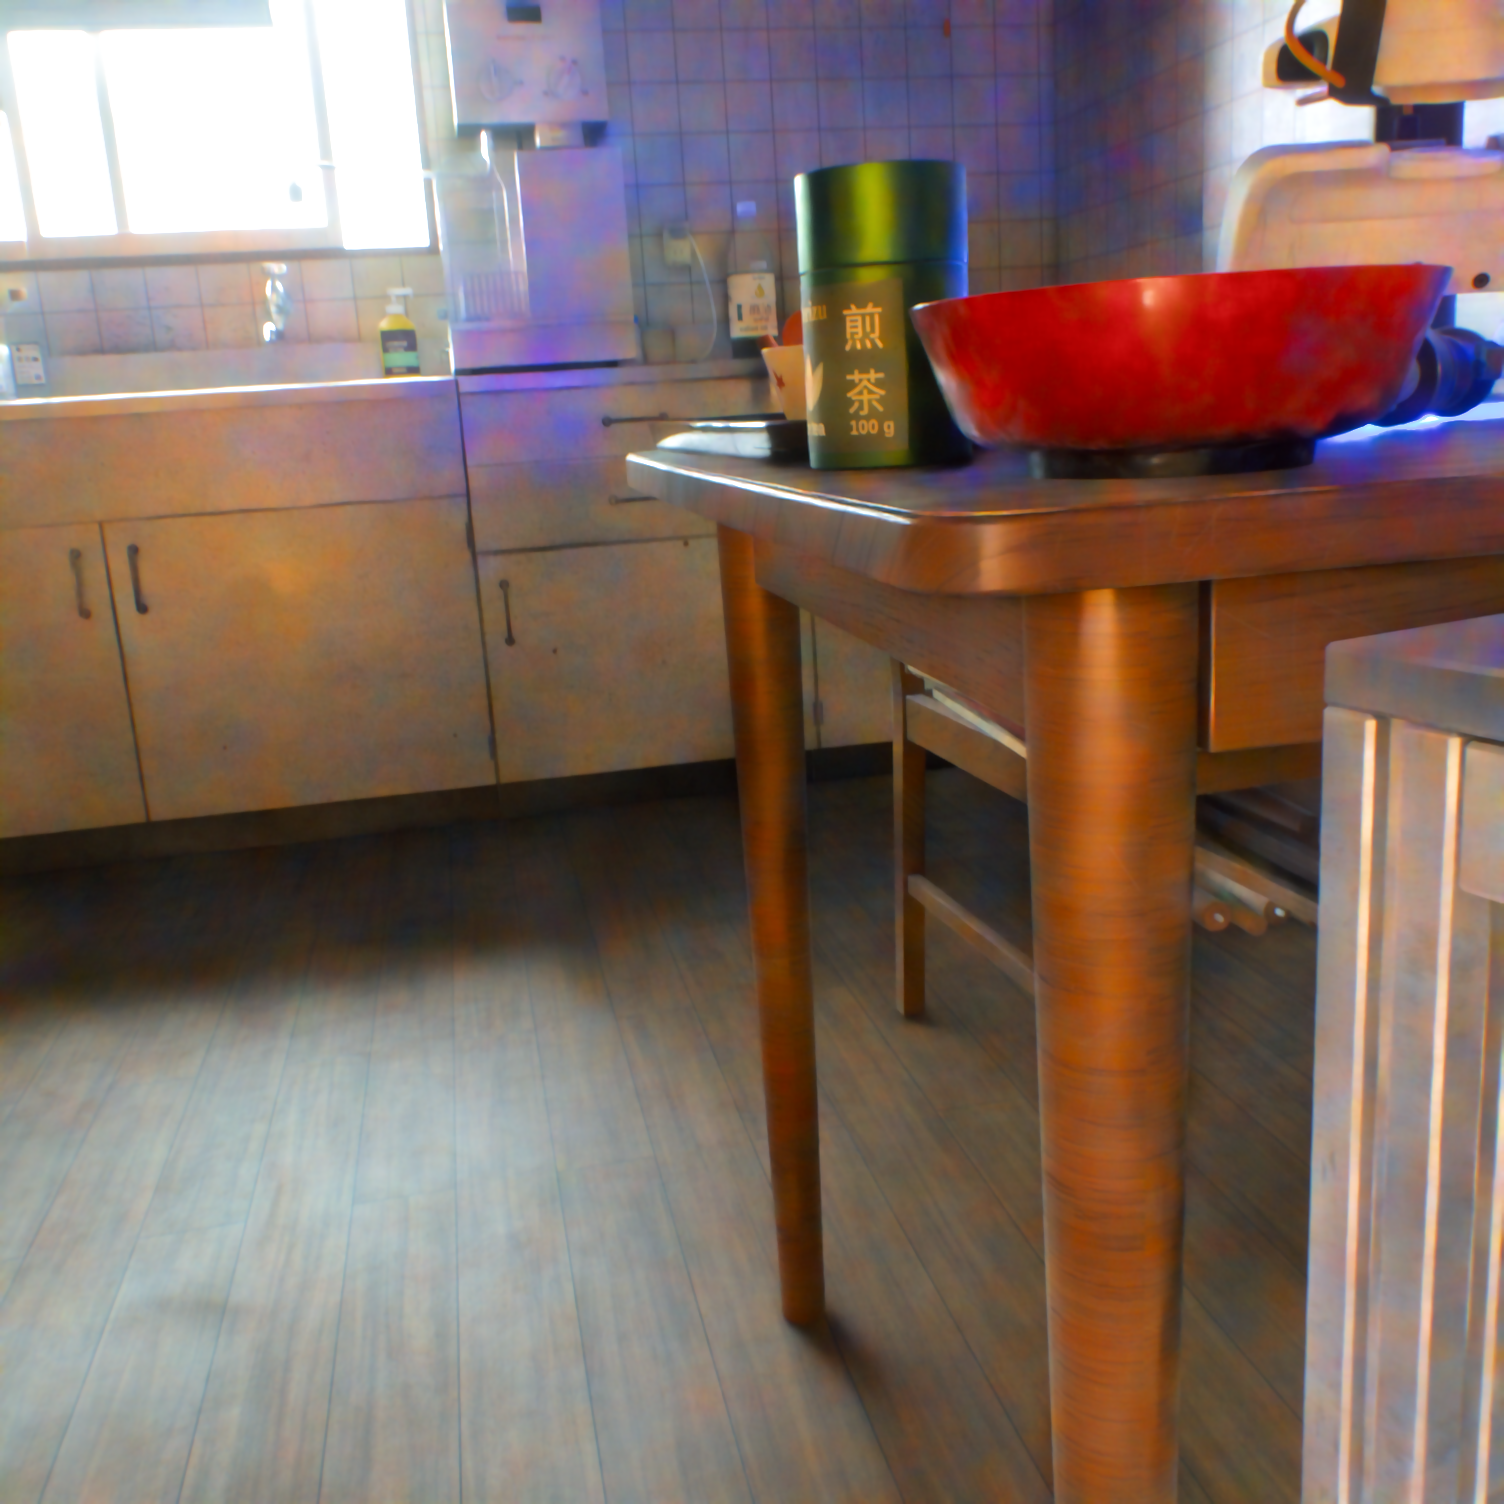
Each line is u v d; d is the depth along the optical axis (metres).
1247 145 2.492
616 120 3.042
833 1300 1.252
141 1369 1.218
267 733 2.619
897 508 0.444
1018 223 3.261
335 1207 1.450
